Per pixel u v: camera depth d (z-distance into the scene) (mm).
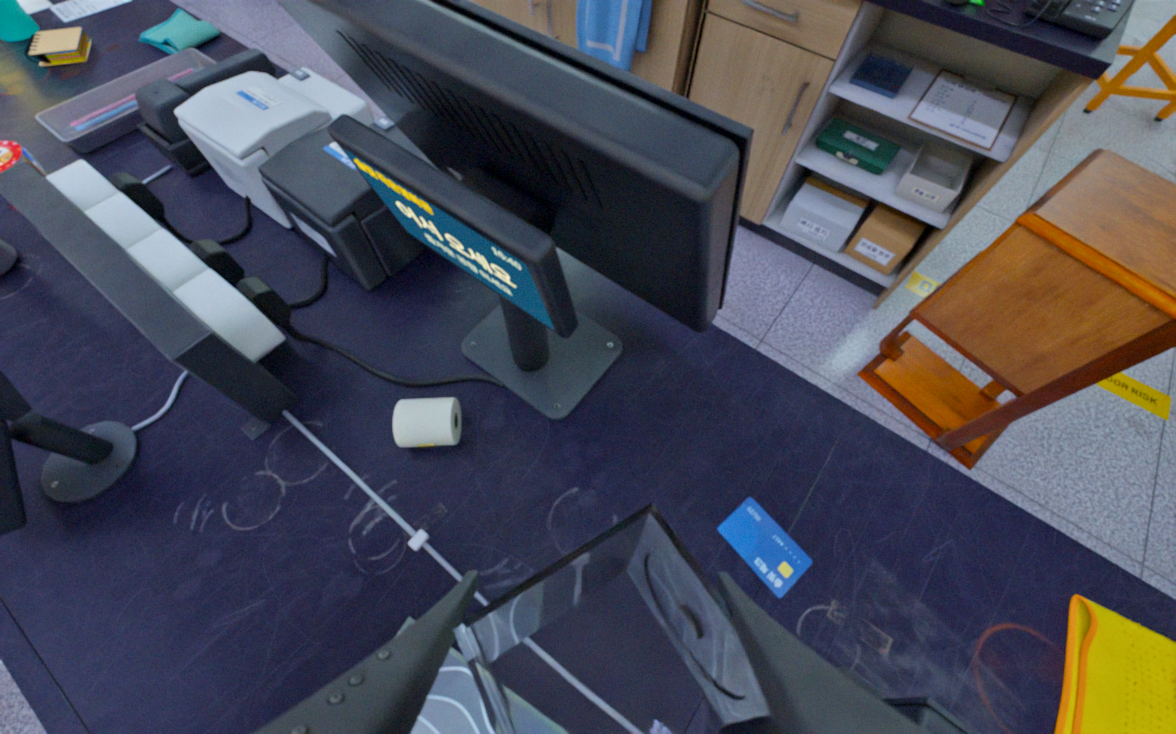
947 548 492
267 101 617
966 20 1059
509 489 509
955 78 1388
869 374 1603
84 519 482
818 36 1270
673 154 203
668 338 610
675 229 245
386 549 476
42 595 448
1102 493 1444
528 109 227
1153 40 2129
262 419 521
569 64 226
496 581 465
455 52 238
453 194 287
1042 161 2221
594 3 1442
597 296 640
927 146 1514
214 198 710
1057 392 1103
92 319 599
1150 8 3007
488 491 508
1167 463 1498
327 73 2404
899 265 1719
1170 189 1009
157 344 409
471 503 501
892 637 451
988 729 418
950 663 442
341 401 554
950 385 1577
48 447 457
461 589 162
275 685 419
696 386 577
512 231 273
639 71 1606
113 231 481
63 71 855
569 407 551
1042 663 444
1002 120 1292
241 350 462
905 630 454
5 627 434
